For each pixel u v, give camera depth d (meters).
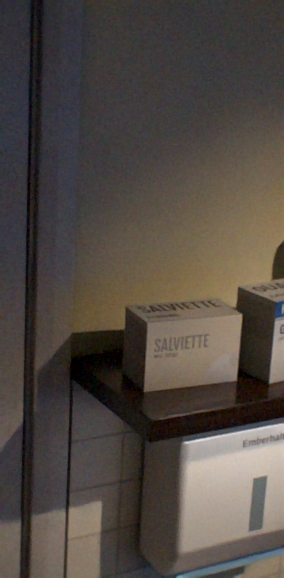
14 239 1.265
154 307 1.279
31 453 1.355
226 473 1.380
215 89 1.342
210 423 1.212
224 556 1.453
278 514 1.450
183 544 1.379
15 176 1.242
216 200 1.392
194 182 1.367
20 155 1.237
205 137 1.355
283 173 1.435
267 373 1.293
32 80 1.217
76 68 1.223
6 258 1.267
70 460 1.385
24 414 1.347
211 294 1.434
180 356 1.252
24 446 1.359
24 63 1.206
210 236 1.405
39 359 1.316
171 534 1.382
